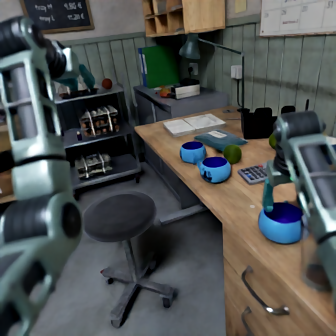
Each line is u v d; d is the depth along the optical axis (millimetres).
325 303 504
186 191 1977
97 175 2364
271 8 1259
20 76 424
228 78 1742
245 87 1602
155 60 2208
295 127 465
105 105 2491
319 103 1160
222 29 1669
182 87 1773
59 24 2111
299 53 1191
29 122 418
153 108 2104
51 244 353
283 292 606
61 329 1289
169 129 1416
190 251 1633
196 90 1813
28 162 402
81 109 2427
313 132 462
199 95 1839
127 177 2584
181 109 1699
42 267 336
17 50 428
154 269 1541
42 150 404
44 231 356
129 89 2514
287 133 469
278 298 633
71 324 1304
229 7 1556
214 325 1220
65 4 2076
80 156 2448
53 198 380
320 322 487
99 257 1676
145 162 2842
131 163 2508
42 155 404
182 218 1926
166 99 1845
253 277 721
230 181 921
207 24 1577
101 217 1113
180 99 1797
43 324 1323
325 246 362
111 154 2704
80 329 1277
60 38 2159
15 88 425
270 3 1258
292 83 1268
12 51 430
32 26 436
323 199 395
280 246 636
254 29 1410
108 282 1477
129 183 2474
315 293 523
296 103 1276
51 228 359
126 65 2421
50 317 1351
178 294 1380
